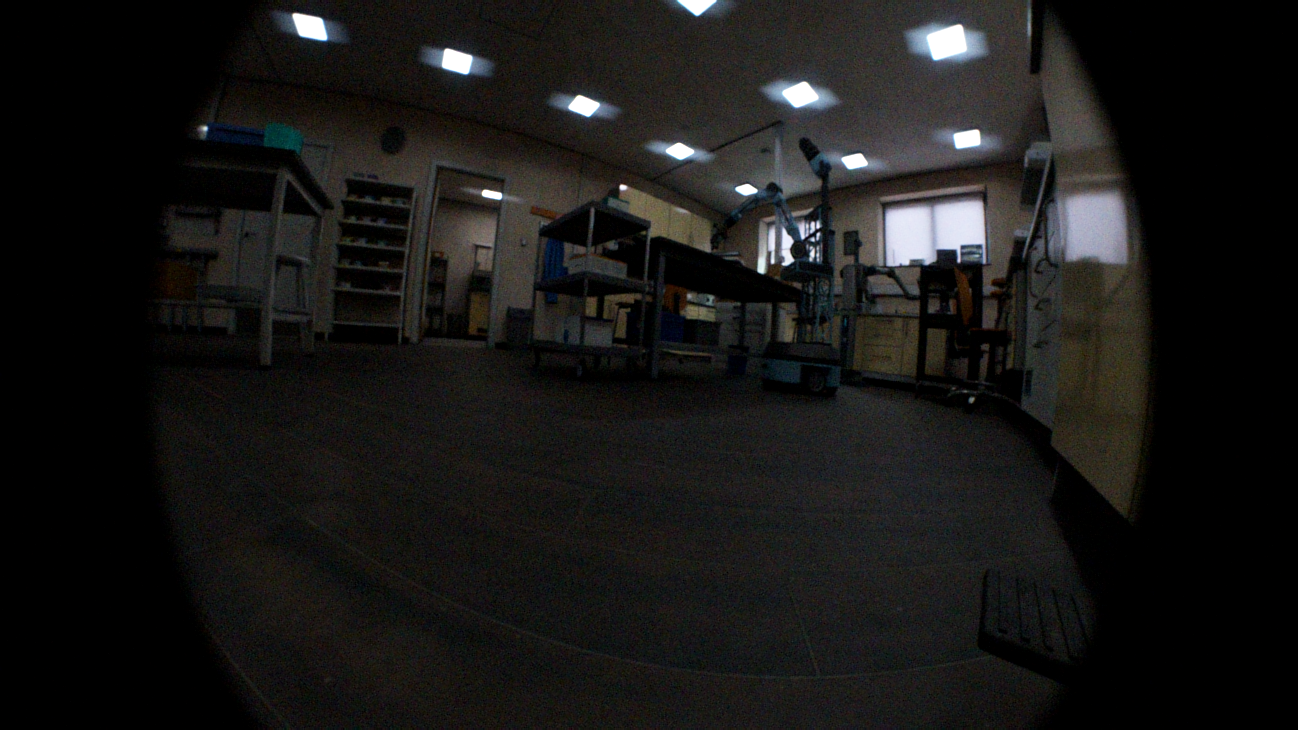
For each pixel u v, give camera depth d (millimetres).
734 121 3684
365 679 145
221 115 1866
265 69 1967
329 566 226
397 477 439
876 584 299
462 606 240
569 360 3390
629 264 2830
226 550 180
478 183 5791
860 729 149
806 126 3476
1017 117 2056
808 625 253
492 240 7189
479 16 2175
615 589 302
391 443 565
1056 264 618
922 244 3919
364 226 2962
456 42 2430
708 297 6008
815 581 317
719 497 539
